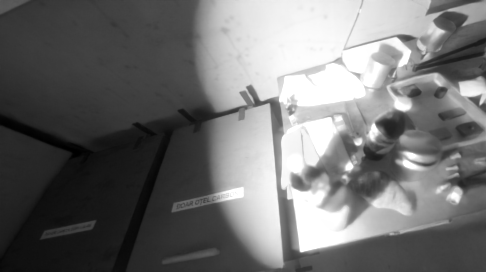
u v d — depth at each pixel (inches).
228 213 20.58
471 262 34.32
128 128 36.42
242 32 25.30
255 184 22.08
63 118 31.51
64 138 35.50
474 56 24.27
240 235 18.85
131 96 30.46
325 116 24.09
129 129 36.70
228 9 22.72
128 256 21.36
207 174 24.50
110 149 32.51
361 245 40.18
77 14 20.12
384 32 28.91
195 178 24.52
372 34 28.86
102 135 36.73
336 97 25.64
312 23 25.93
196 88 31.51
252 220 19.54
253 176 22.81
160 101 32.39
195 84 30.82
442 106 20.96
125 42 23.56
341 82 27.33
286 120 25.17
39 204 27.91
